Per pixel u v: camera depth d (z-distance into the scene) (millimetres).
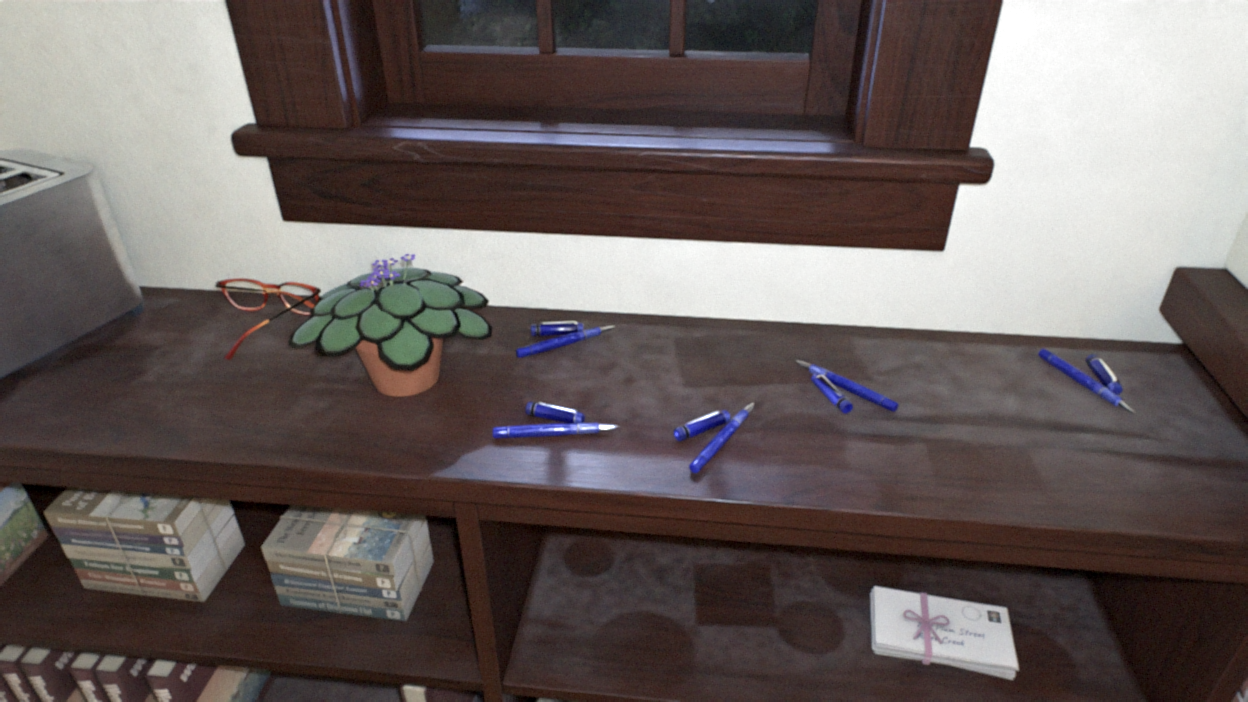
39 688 1191
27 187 935
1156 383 933
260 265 1100
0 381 950
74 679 1171
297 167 996
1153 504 773
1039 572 1166
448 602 1127
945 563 1180
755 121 977
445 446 849
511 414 893
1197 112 863
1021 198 932
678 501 788
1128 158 895
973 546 806
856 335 1021
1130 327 1002
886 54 846
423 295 874
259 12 898
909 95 865
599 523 849
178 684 1169
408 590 1101
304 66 924
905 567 1174
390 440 857
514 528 1038
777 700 1002
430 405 907
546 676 1031
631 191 963
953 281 996
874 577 1159
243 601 1132
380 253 1068
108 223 1002
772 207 953
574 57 996
